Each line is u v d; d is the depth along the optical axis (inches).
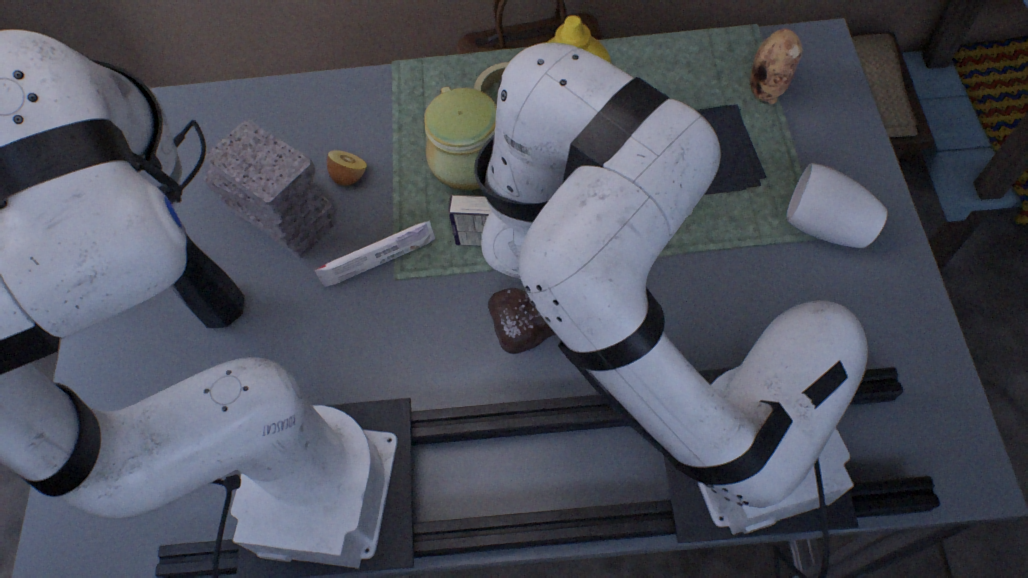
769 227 39.07
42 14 62.47
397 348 37.41
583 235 19.30
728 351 36.33
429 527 32.29
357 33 66.05
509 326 36.28
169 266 18.08
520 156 22.98
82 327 18.13
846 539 65.74
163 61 67.53
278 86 45.53
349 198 41.58
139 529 34.17
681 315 37.31
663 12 65.96
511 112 21.87
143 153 23.16
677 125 20.65
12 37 16.89
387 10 64.10
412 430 34.24
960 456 33.50
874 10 67.11
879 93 64.47
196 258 34.46
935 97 68.74
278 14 63.82
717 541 32.50
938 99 68.58
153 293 18.45
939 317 36.48
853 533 32.86
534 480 34.12
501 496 33.89
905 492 32.00
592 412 34.13
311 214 38.84
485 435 34.70
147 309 39.21
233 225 41.23
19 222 16.87
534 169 23.31
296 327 38.25
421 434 34.13
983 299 74.97
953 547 64.95
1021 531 65.21
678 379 20.05
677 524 31.52
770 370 22.75
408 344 37.47
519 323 36.36
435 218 40.50
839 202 35.93
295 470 26.35
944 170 65.22
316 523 29.47
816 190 35.97
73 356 38.24
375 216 40.96
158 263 17.77
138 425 22.94
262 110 44.76
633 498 33.51
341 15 64.28
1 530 70.38
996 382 71.16
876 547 44.09
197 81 69.83
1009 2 67.19
